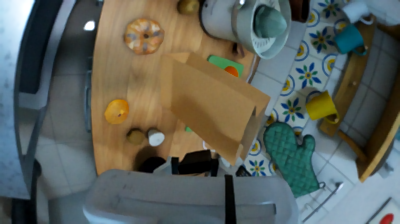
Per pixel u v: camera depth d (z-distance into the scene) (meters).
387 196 0.224
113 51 0.305
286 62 0.533
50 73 0.668
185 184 0.143
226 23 0.312
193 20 0.371
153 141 0.468
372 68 0.275
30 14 0.148
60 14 0.519
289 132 0.494
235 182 0.148
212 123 0.309
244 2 0.240
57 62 0.752
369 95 0.300
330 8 0.339
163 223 0.097
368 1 0.203
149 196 0.126
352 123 0.360
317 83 0.449
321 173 0.452
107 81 0.335
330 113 0.368
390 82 0.225
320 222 0.436
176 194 0.131
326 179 0.434
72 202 1.270
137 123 0.454
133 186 0.134
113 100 0.370
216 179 0.151
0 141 0.196
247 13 0.242
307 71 0.472
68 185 1.274
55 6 0.425
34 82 0.551
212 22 0.344
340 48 0.306
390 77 0.222
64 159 1.129
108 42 0.286
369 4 0.203
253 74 0.655
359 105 0.335
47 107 0.772
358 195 0.329
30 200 0.638
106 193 0.120
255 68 0.640
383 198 0.238
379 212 0.234
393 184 0.212
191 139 0.648
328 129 0.420
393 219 0.167
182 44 0.397
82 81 0.946
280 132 0.520
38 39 0.457
